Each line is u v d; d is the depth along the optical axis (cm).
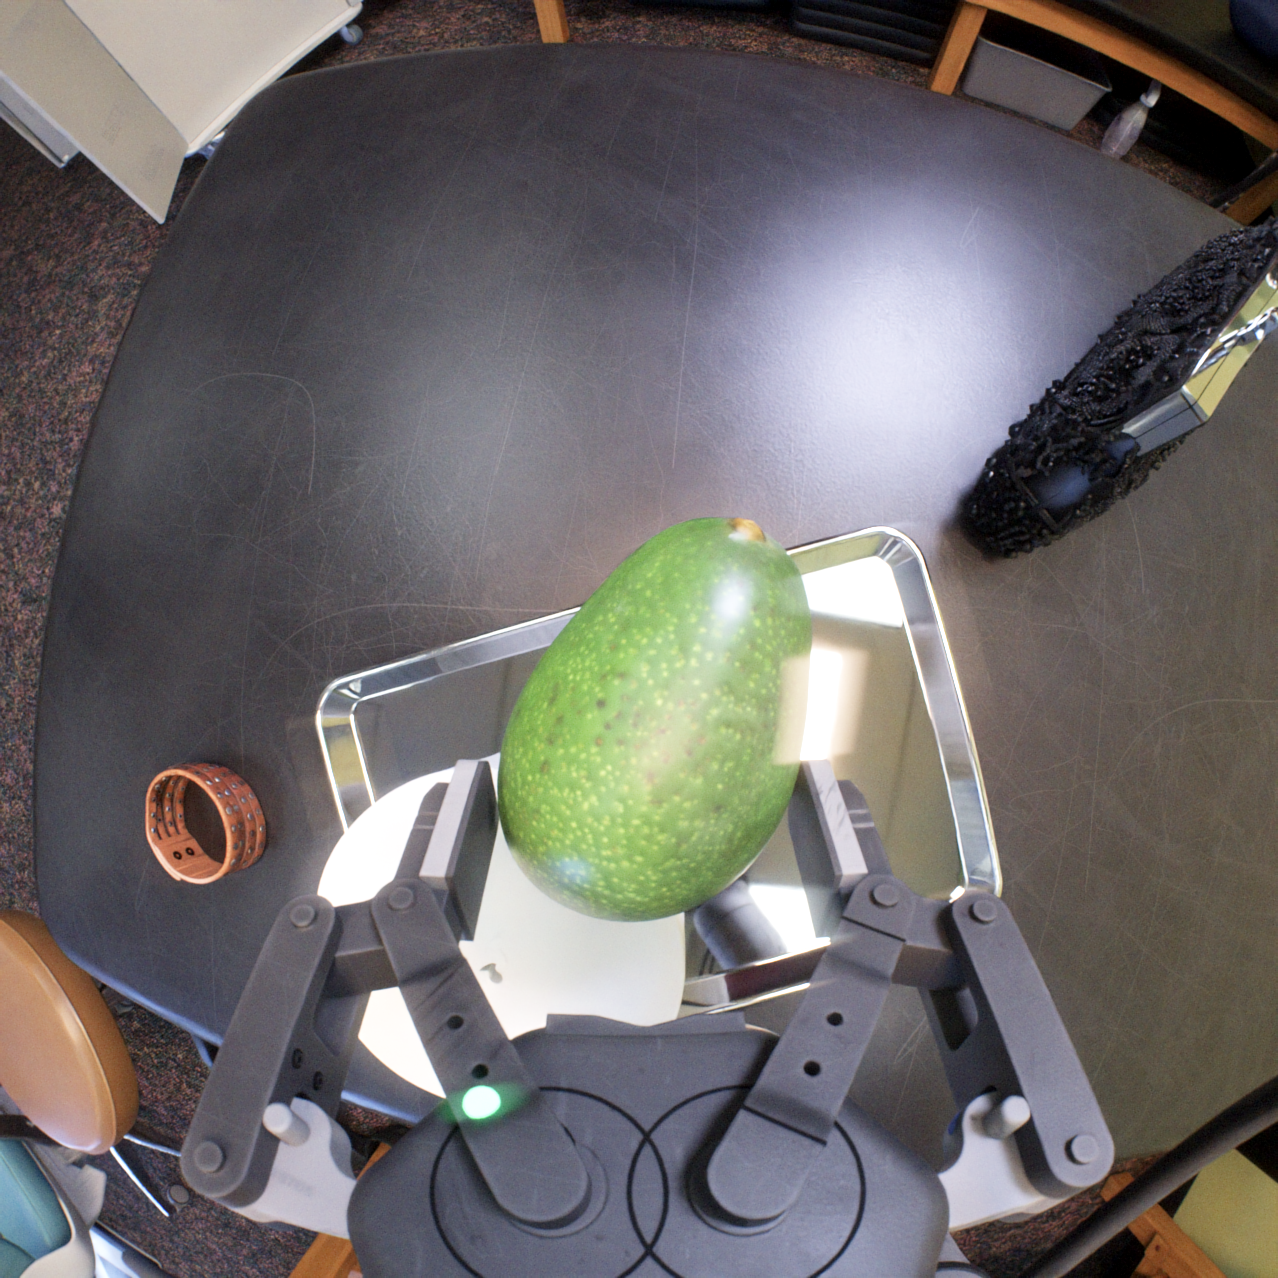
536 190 31.7
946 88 108.4
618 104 32.2
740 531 13.2
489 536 30.3
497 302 31.2
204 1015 29.2
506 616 30.0
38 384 116.1
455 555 30.3
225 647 30.4
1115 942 27.8
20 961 49.5
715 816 11.9
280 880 29.4
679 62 32.6
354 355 31.3
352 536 30.5
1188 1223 76.2
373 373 31.2
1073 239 30.7
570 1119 7.3
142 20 66.6
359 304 31.5
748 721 12.0
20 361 117.4
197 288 32.3
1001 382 30.1
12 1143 52.8
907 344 30.4
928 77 113.7
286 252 32.1
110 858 29.8
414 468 30.7
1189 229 30.7
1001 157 31.3
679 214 31.3
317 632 30.2
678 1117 7.4
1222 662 28.6
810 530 29.8
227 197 33.0
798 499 30.0
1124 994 27.5
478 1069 7.5
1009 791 28.7
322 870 29.4
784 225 31.1
